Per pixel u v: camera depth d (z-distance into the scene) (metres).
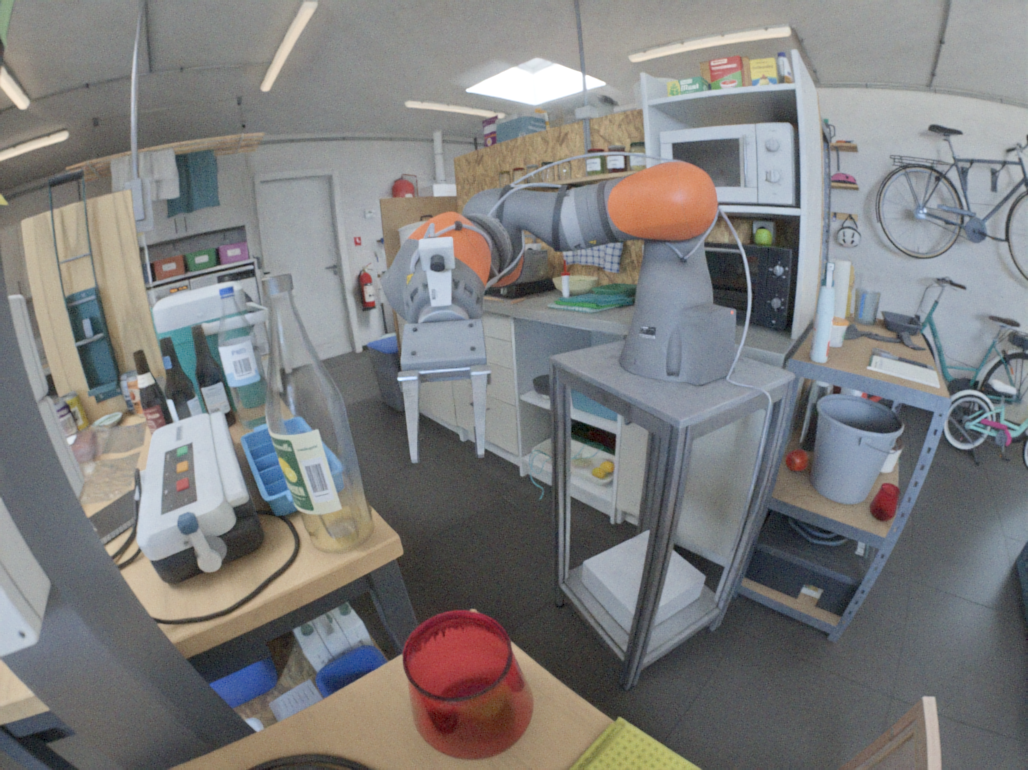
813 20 1.362
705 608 1.065
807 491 1.045
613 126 1.708
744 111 1.116
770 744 0.706
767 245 1.224
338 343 4.594
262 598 0.346
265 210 3.625
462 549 1.625
